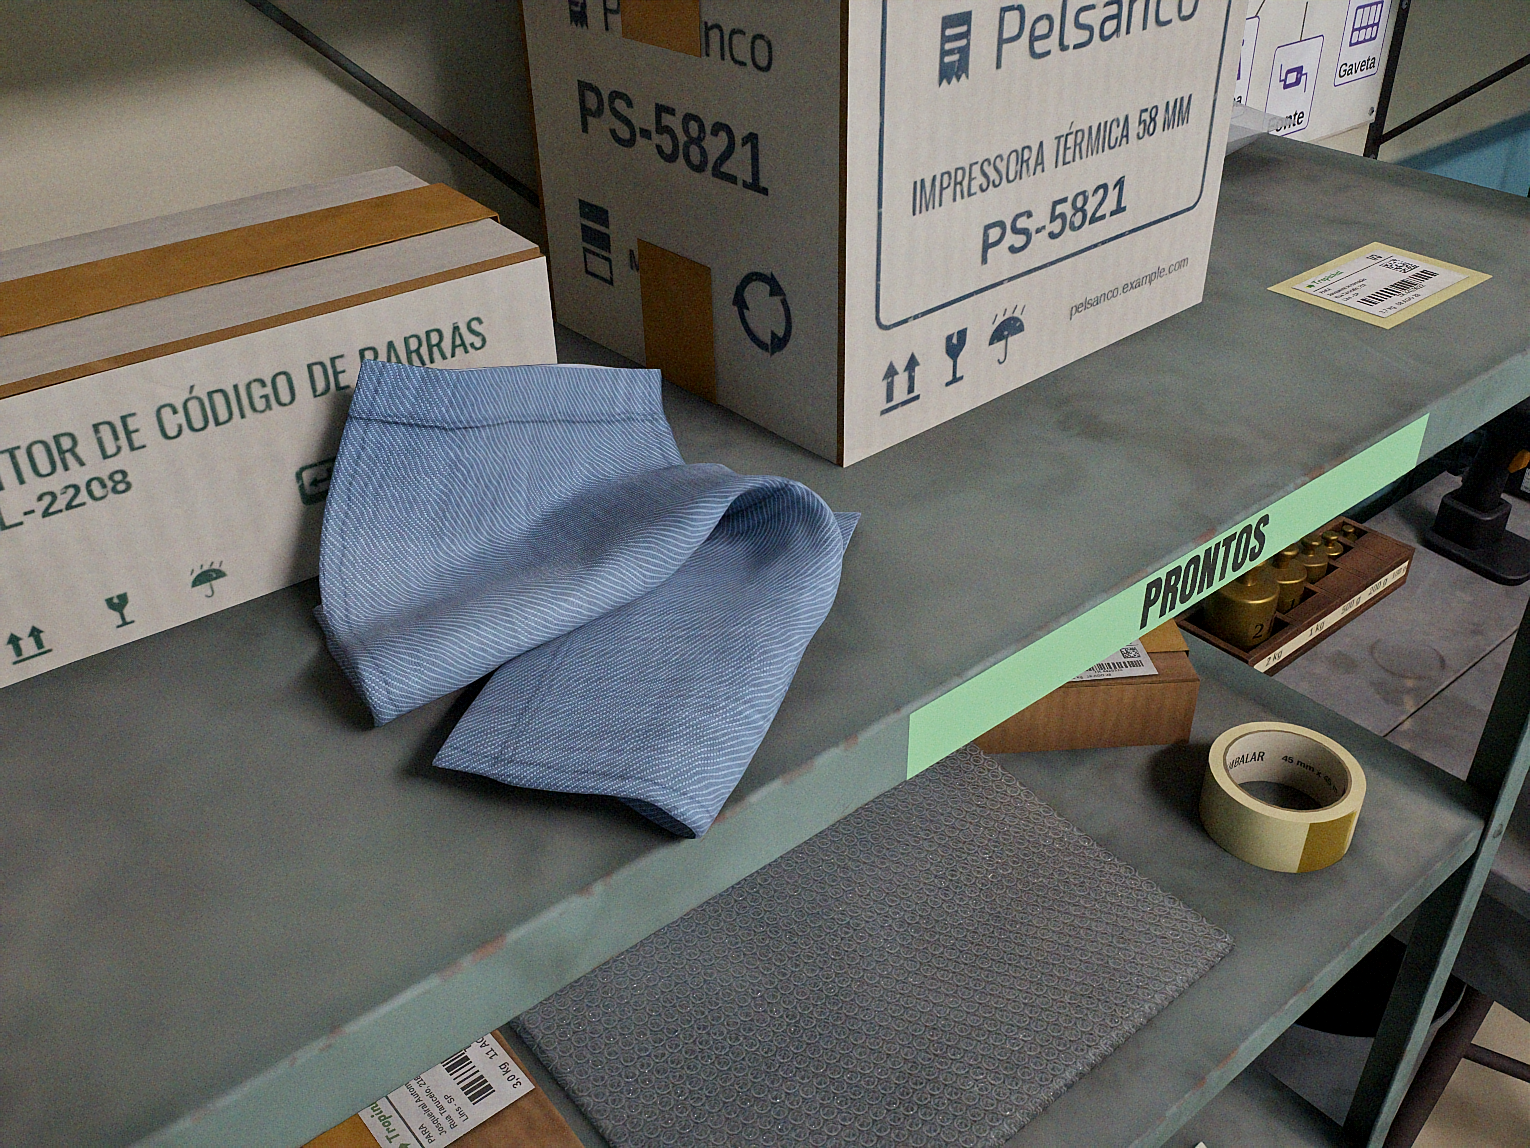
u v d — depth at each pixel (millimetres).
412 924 343
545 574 427
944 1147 733
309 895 352
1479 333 628
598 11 540
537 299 481
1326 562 1280
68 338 415
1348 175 821
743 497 447
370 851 365
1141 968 830
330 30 616
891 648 435
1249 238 734
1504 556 1360
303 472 457
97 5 552
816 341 516
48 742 404
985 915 868
